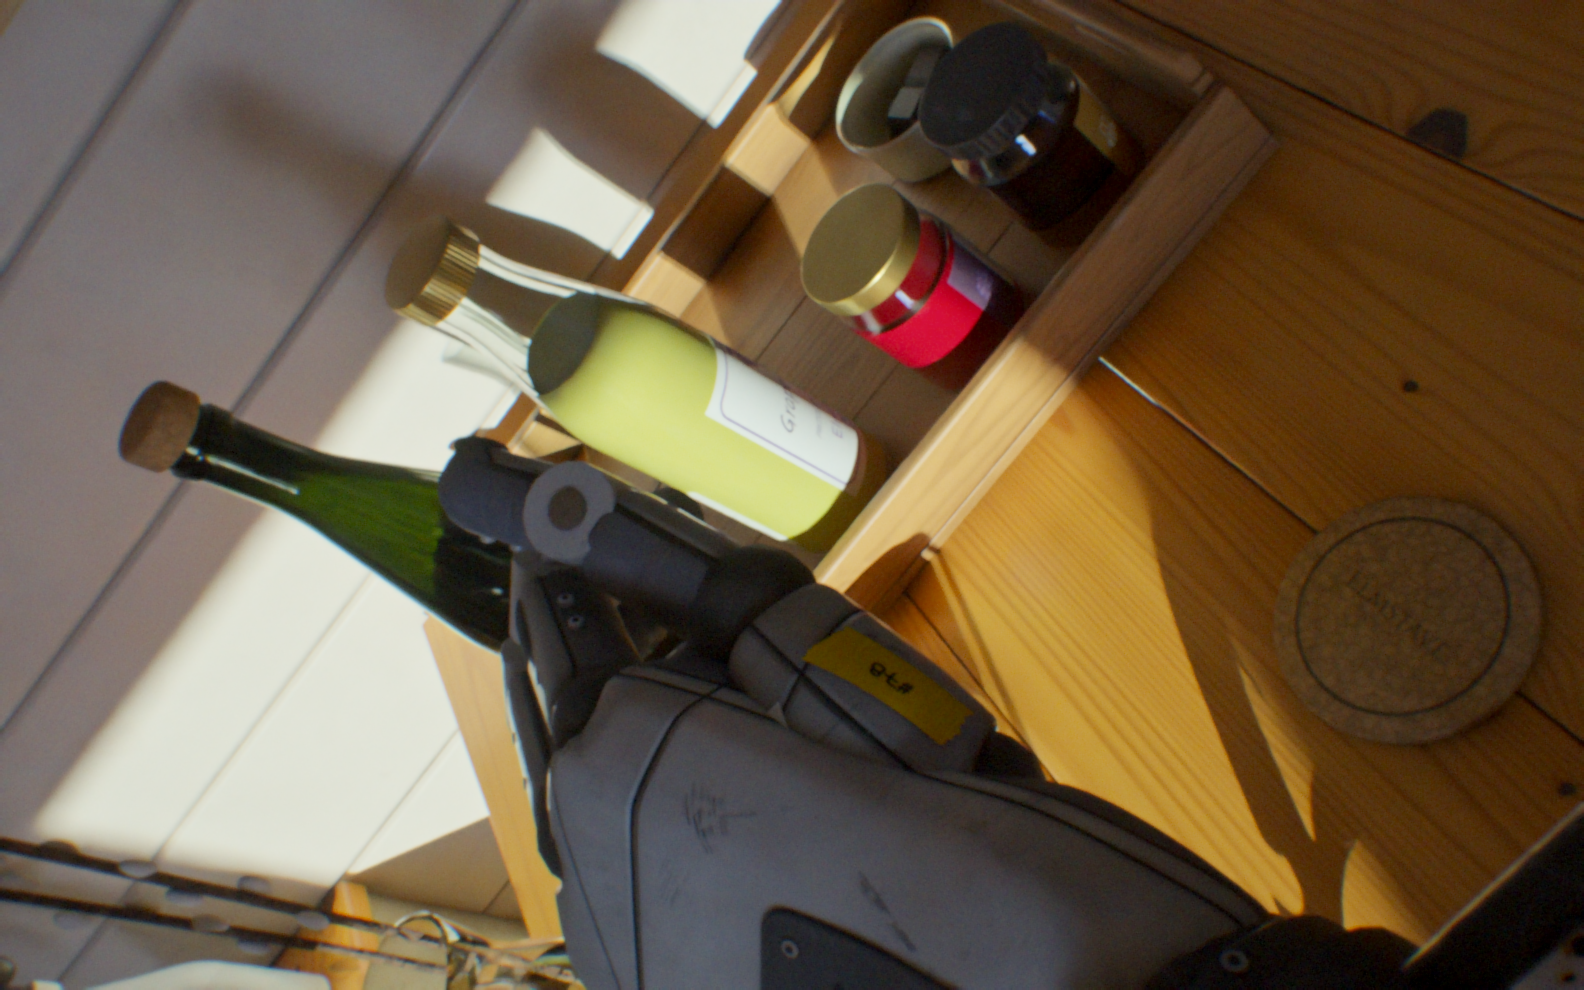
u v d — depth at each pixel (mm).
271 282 844
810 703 200
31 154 755
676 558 221
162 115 770
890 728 197
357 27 788
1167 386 640
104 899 1038
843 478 695
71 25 732
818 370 801
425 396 927
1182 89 638
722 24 878
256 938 523
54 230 778
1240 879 531
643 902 207
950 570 687
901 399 745
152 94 762
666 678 212
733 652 212
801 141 886
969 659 658
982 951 177
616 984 218
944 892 181
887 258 637
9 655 903
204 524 909
